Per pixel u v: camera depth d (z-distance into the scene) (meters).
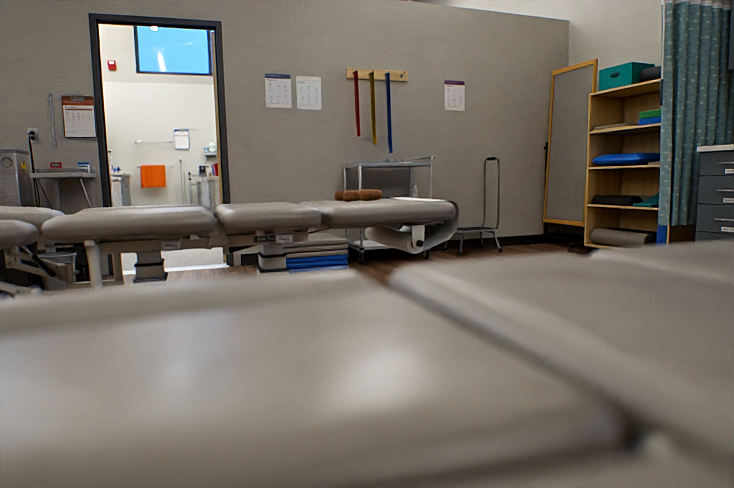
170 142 8.233
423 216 2.075
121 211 1.918
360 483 0.265
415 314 0.507
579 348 0.421
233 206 2.131
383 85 4.628
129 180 8.101
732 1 3.292
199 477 0.254
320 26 4.369
